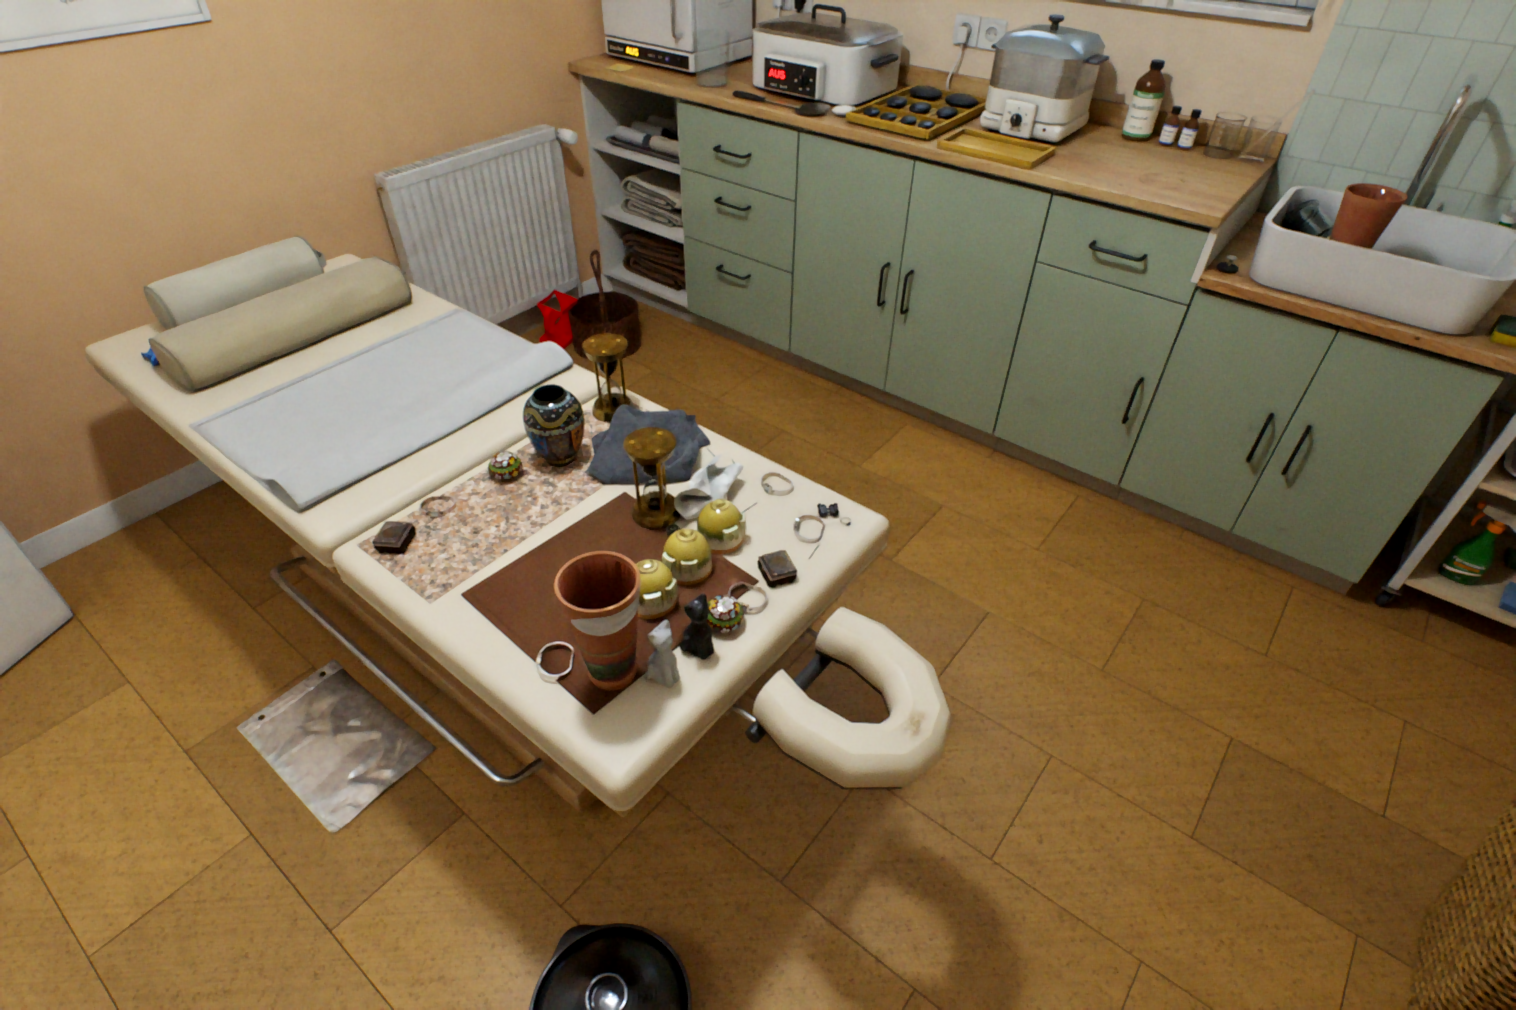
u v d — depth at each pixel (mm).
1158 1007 1428
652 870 1605
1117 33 2223
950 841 1654
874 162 2334
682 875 1598
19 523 2147
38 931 1513
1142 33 2187
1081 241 2078
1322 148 2062
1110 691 1935
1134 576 2223
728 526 1369
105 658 1992
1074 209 2048
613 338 1638
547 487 1530
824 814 1696
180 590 2163
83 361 2109
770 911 1548
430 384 1789
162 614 2100
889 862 1620
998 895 1573
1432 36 1835
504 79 2706
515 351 1890
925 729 1159
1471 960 1247
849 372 2804
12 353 1987
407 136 2530
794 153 2489
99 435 2208
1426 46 1850
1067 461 2437
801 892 1575
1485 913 1266
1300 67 2015
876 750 1129
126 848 1633
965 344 2453
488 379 1748
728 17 2729
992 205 2178
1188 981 1460
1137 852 1639
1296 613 2125
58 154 1901
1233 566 2255
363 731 1831
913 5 2526
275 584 2182
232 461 1588
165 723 1853
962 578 2214
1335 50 1951
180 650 2012
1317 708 1902
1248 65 2078
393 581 1346
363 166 2462
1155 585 2198
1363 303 1767
